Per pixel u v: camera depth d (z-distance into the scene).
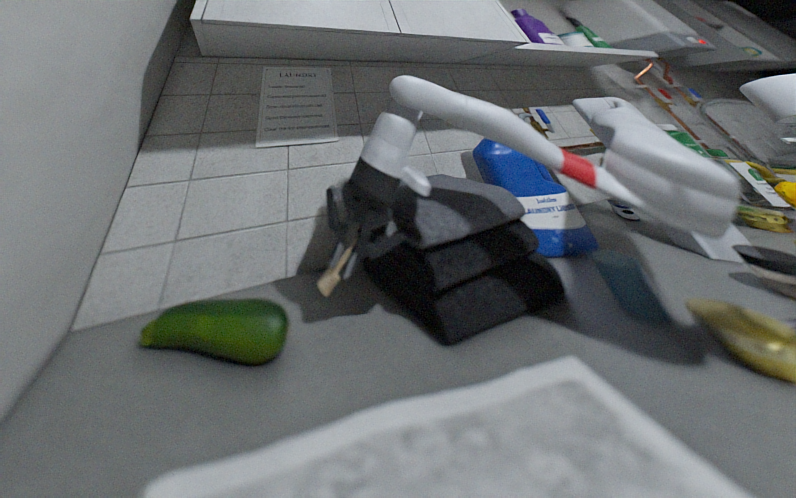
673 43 1.064
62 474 0.191
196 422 0.221
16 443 0.212
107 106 0.322
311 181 0.528
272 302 0.307
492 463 0.183
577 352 0.267
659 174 0.277
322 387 0.244
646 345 0.271
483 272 0.346
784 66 1.501
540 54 0.829
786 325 0.281
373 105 0.693
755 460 0.181
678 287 0.353
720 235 0.253
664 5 1.401
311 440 0.200
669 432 0.199
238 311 0.297
